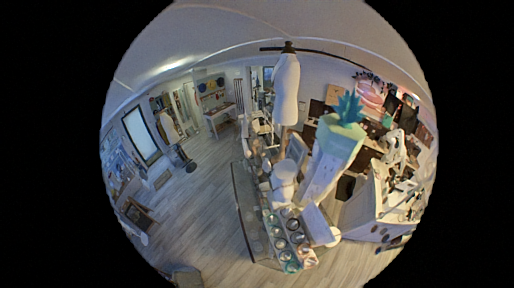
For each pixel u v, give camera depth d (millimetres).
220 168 2422
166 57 407
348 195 1751
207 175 2244
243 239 1279
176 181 2003
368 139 1759
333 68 1567
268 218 534
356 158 1938
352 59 832
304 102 2328
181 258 702
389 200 524
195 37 333
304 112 2472
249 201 1486
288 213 517
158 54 274
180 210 1480
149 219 871
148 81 771
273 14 247
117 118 771
